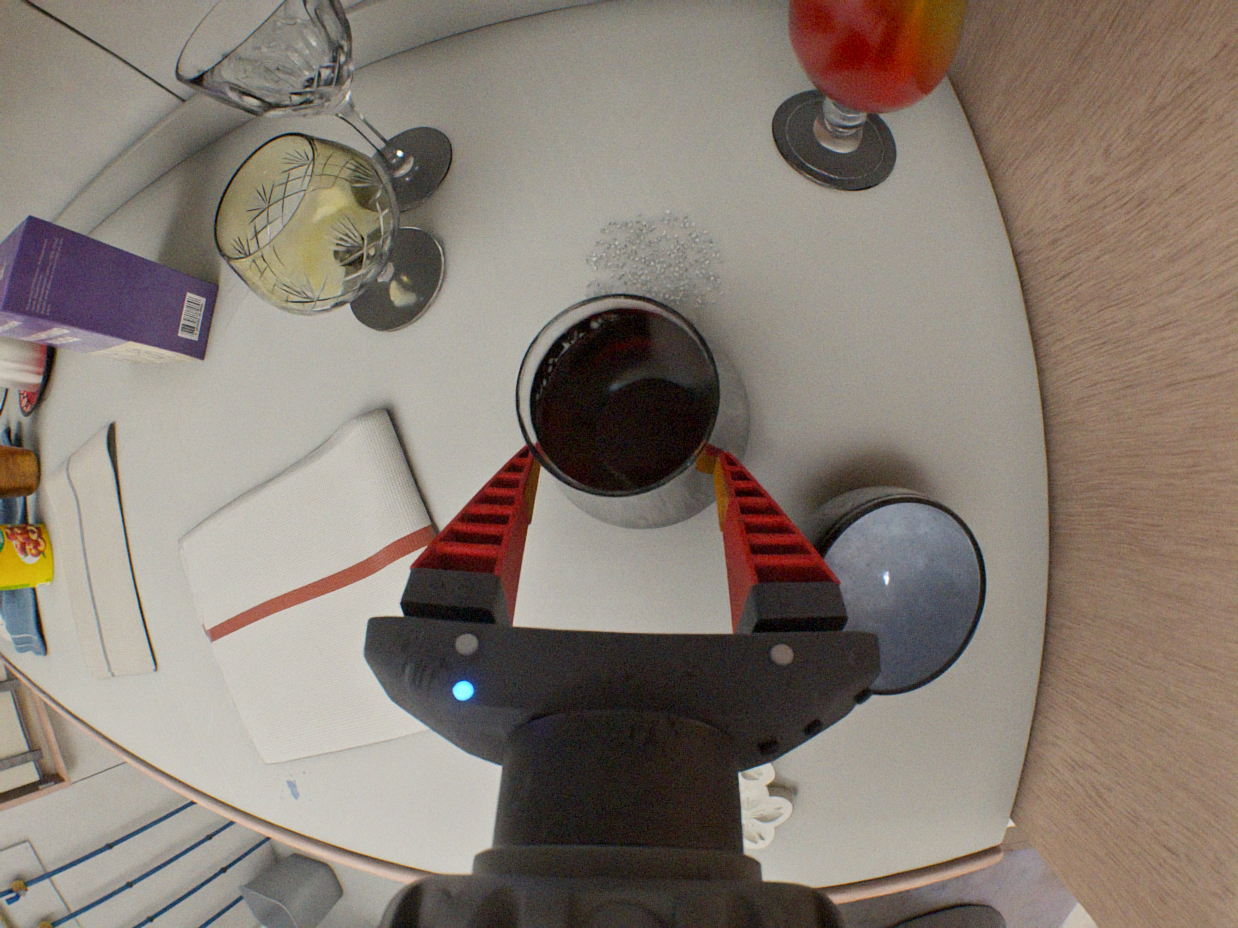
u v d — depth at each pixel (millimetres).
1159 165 103
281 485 300
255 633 305
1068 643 211
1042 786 205
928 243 252
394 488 280
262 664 303
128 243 362
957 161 249
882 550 243
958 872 224
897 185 256
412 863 289
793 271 265
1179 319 119
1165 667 126
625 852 77
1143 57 80
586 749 97
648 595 271
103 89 212
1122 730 147
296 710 298
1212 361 102
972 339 248
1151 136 101
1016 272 243
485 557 158
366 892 1268
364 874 1269
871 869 242
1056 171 180
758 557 156
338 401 303
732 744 111
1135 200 128
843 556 247
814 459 260
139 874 727
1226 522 98
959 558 202
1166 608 133
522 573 282
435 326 294
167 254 345
